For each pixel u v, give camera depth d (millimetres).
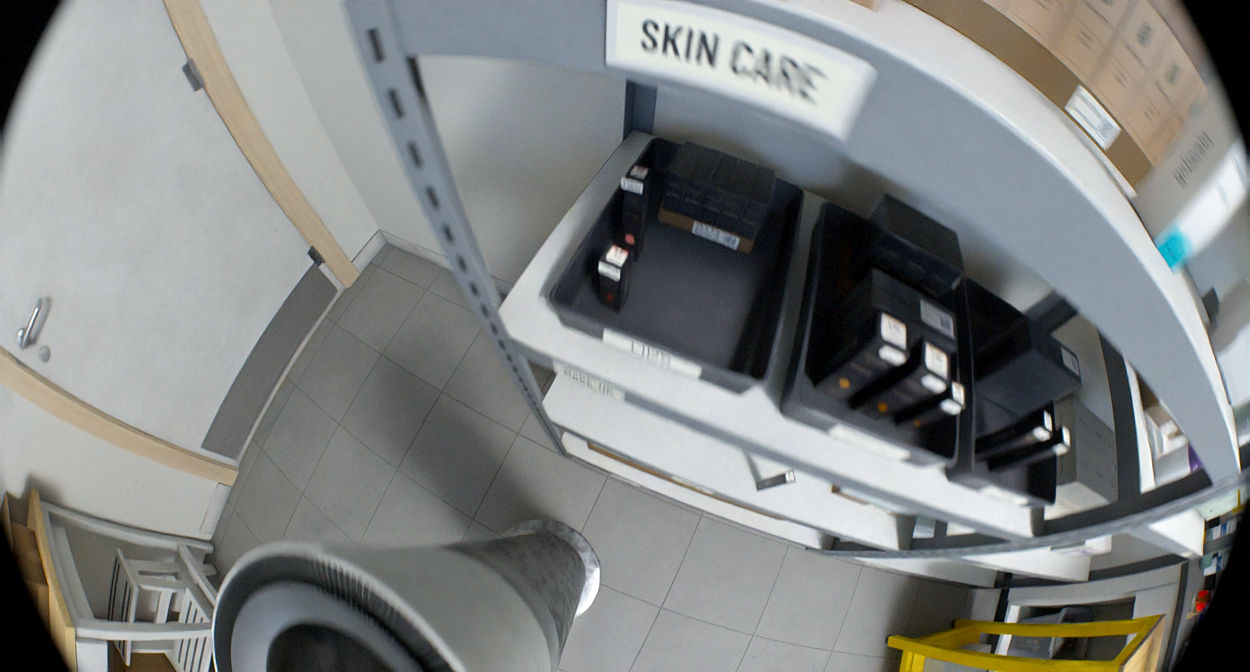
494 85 624
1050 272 89
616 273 364
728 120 522
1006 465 310
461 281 334
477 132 750
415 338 1274
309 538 902
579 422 721
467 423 1146
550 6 104
